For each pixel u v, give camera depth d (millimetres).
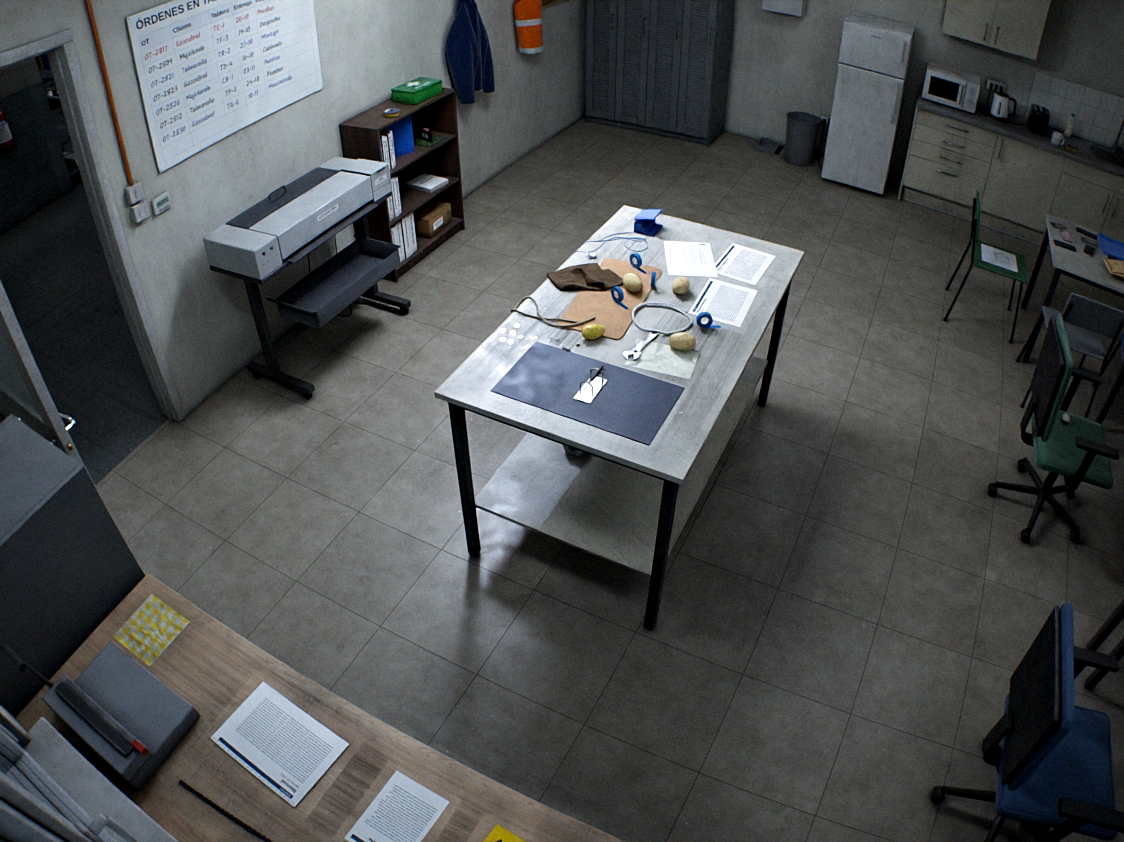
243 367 4235
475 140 5627
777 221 5513
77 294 4953
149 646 1867
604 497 3102
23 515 1651
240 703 1765
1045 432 2925
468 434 3816
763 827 2365
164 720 1658
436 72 4888
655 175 6070
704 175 6094
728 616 3027
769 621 3003
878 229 5496
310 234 3675
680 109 6452
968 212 5702
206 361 3955
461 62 4903
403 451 3729
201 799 1560
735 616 3026
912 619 2975
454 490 3541
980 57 5239
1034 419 3219
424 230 5077
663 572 2746
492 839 1538
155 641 1881
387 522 3397
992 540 3267
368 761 1671
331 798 1595
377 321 4542
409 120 4510
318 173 4257
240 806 1559
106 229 3104
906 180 5769
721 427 3403
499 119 5819
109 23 2621
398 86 4487
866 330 4491
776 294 3108
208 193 3561
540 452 3292
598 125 6926
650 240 3427
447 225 5244
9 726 1422
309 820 1550
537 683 2816
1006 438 3782
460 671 2851
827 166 5981
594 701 2758
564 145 6541
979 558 3193
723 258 3315
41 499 1695
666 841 2346
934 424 3865
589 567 3219
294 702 1778
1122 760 2376
